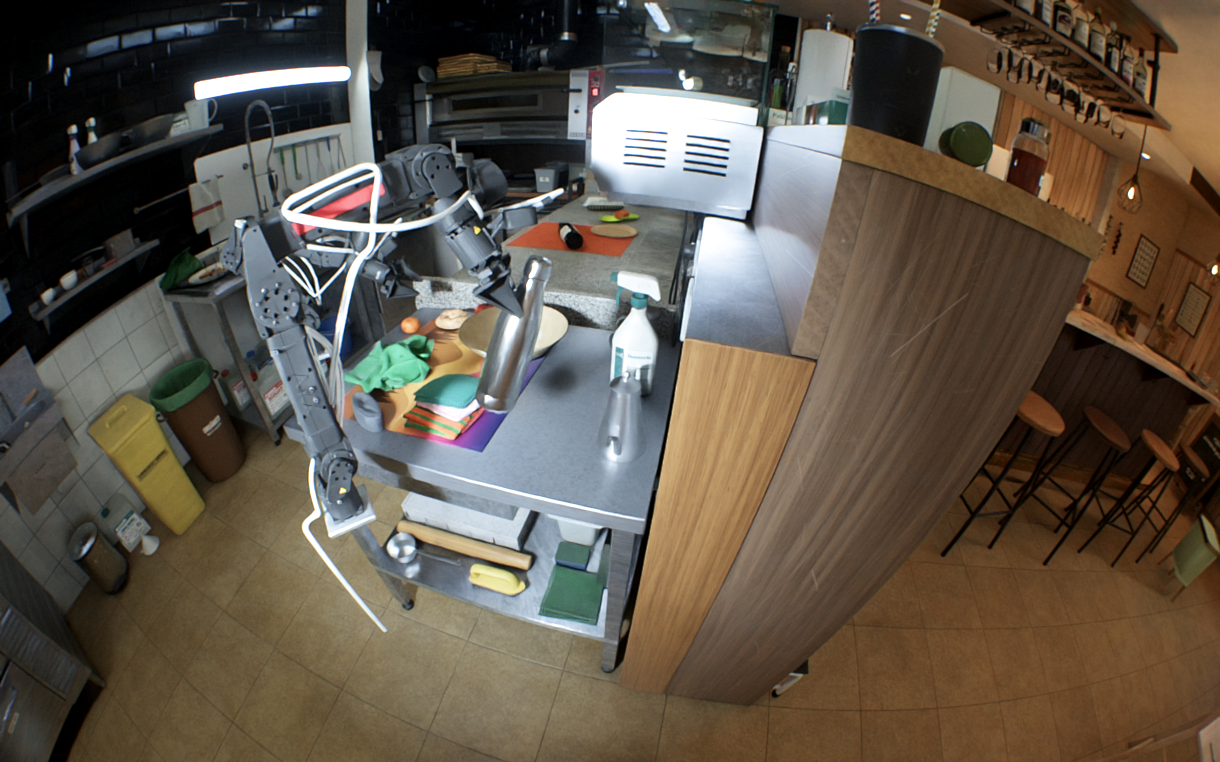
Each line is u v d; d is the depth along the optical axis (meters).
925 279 0.335
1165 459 1.012
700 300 0.510
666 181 0.898
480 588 1.096
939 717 0.999
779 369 0.424
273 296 0.364
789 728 1.049
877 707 1.071
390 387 0.864
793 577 0.646
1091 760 0.631
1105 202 2.194
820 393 0.436
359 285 2.257
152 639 0.889
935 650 1.210
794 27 2.492
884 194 0.302
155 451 1.139
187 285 1.394
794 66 0.673
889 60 0.296
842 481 0.503
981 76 2.149
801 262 0.416
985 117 0.349
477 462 0.728
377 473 0.870
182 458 1.597
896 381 0.405
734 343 0.428
